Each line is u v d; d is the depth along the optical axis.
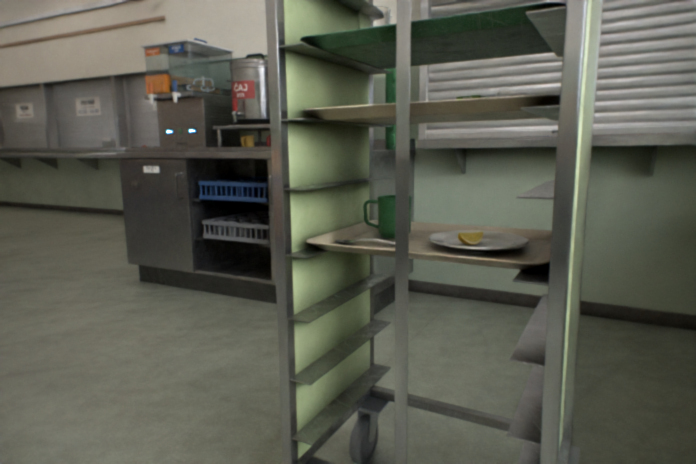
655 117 2.157
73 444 1.432
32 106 7.294
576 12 0.660
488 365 1.903
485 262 0.822
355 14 1.132
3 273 3.447
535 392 0.933
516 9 0.737
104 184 6.544
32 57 6.840
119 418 1.564
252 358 1.990
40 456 1.381
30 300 2.815
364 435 1.287
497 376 1.812
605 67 2.233
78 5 6.239
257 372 1.865
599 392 1.692
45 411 1.616
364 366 1.308
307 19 0.965
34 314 2.573
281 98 0.908
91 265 3.649
